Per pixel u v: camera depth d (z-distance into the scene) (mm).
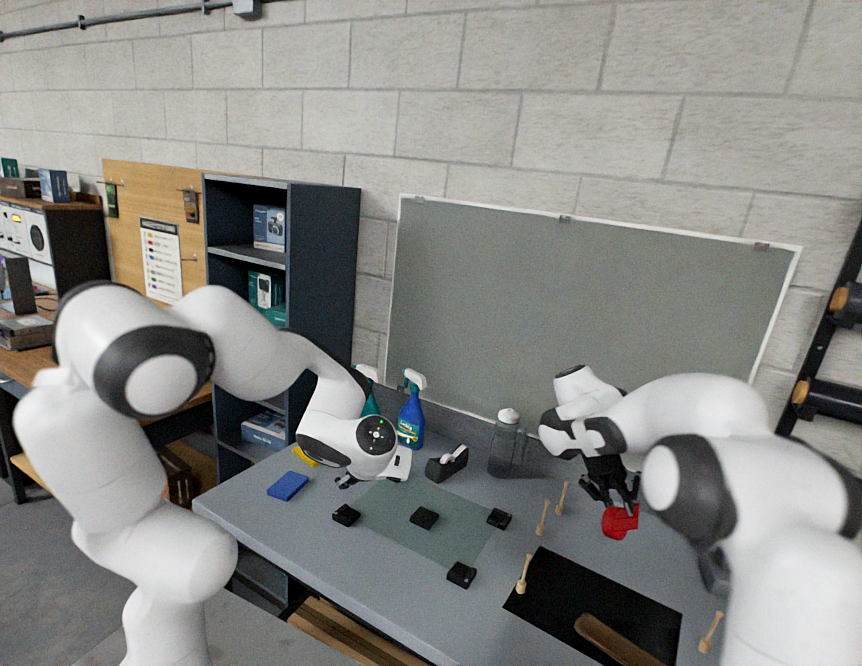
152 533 626
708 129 1092
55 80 2377
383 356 1750
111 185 2301
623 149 1191
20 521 2253
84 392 495
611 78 1164
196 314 549
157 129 2071
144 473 561
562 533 1269
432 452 1589
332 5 1495
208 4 1719
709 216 1135
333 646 1479
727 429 520
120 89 2132
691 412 547
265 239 1633
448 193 1460
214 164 1945
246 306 594
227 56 1765
